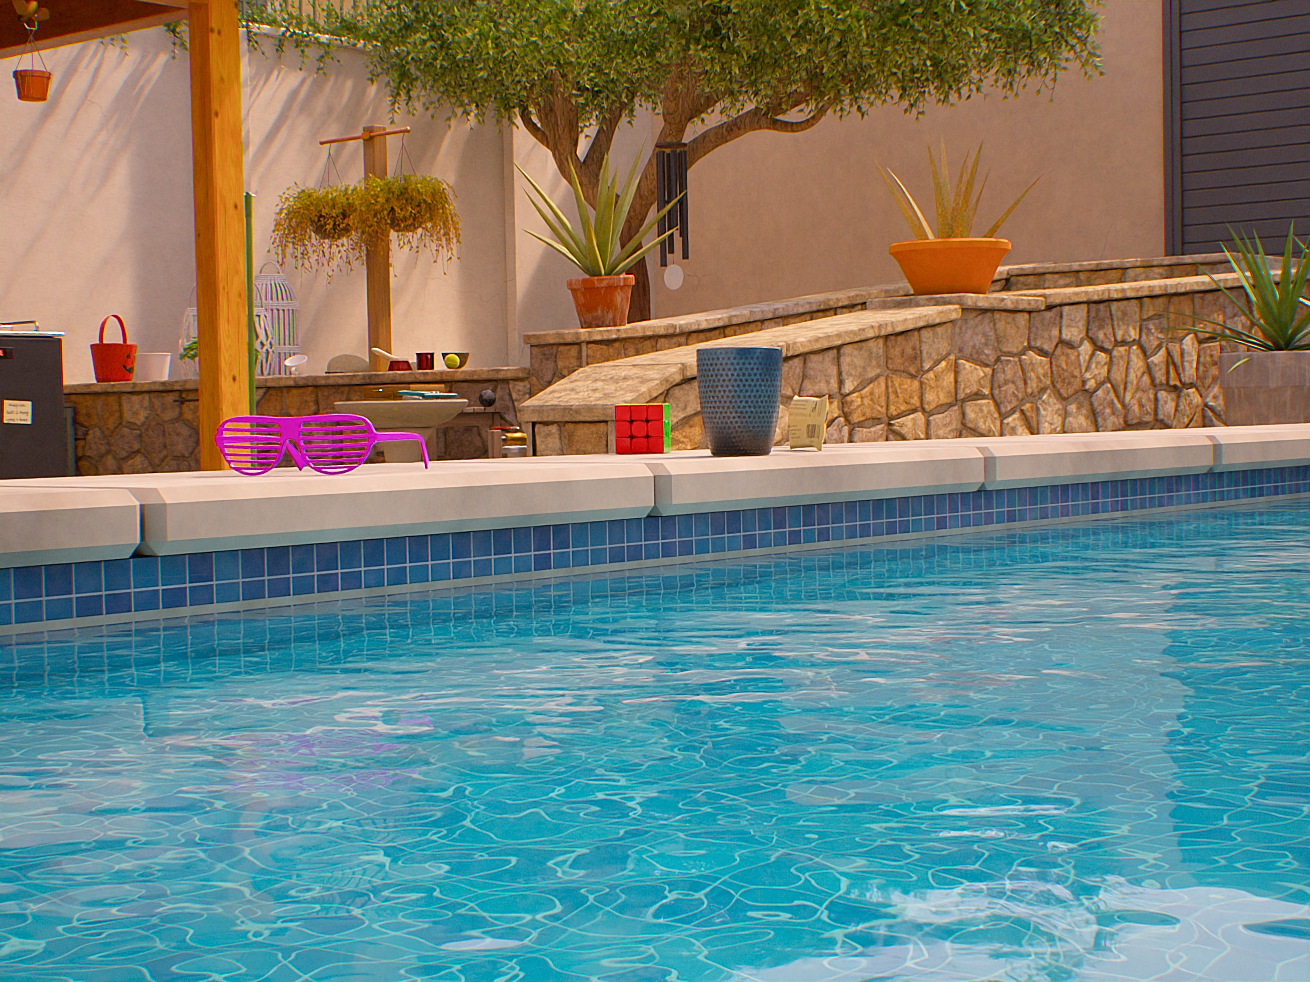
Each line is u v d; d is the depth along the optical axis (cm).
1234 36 1226.3
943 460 236.0
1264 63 1215.4
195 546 159.5
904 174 1380.0
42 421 690.8
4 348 679.7
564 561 193.2
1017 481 248.6
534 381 898.9
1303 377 819.0
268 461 182.3
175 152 1203.4
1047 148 1312.1
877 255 1396.2
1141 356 894.7
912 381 764.9
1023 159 1323.2
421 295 1348.3
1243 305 968.2
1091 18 1105.2
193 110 814.0
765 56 1114.1
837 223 1415.5
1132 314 888.0
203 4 805.8
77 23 859.3
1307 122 1200.6
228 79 811.9
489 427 901.5
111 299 1171.9
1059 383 844.0
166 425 1063.9
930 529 238.8
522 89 1290.6
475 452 923.0
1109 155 1285.2
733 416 219.0
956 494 242.8
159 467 1069.0
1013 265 1167.9
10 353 681.3
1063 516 261.2
